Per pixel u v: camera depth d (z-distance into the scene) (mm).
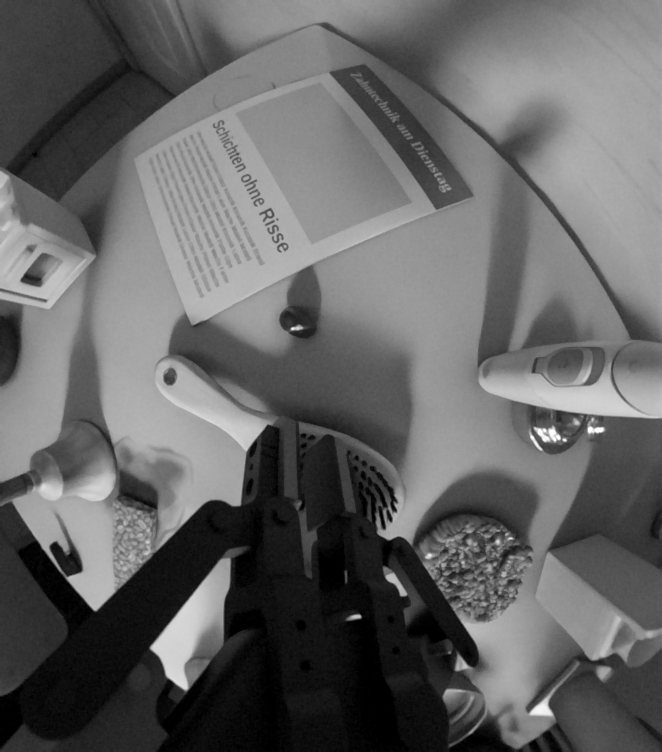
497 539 191
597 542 201
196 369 199
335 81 224
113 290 222
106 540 216
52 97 836
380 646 52
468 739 207
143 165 221
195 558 51
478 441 219
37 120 869
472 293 222
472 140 226
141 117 998
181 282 218
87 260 216
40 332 221
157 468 217
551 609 186
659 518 211
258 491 81
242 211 219
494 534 196
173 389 198
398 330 221
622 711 132
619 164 152
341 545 85
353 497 98
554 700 193
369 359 221
